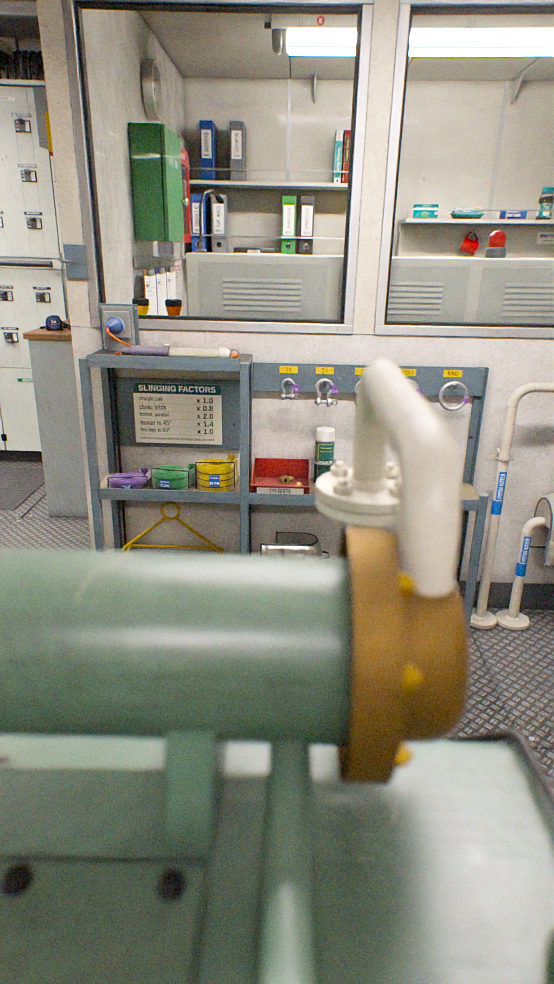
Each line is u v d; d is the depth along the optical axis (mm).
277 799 478
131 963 430
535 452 2224
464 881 506
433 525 491
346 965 447
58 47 1853
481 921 478
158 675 483
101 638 487
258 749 630
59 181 1972
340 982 437
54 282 3531
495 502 2172
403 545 508
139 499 2100
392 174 1931
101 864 495
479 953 457
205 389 2170
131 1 1818
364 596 471
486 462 2242
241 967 444
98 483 2090
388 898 492
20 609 495
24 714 498
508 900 493
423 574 504
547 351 2104
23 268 3521
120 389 2182
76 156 1943
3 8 3089
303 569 527
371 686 453
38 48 3683
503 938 467
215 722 496
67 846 528
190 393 2177
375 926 472
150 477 2232
